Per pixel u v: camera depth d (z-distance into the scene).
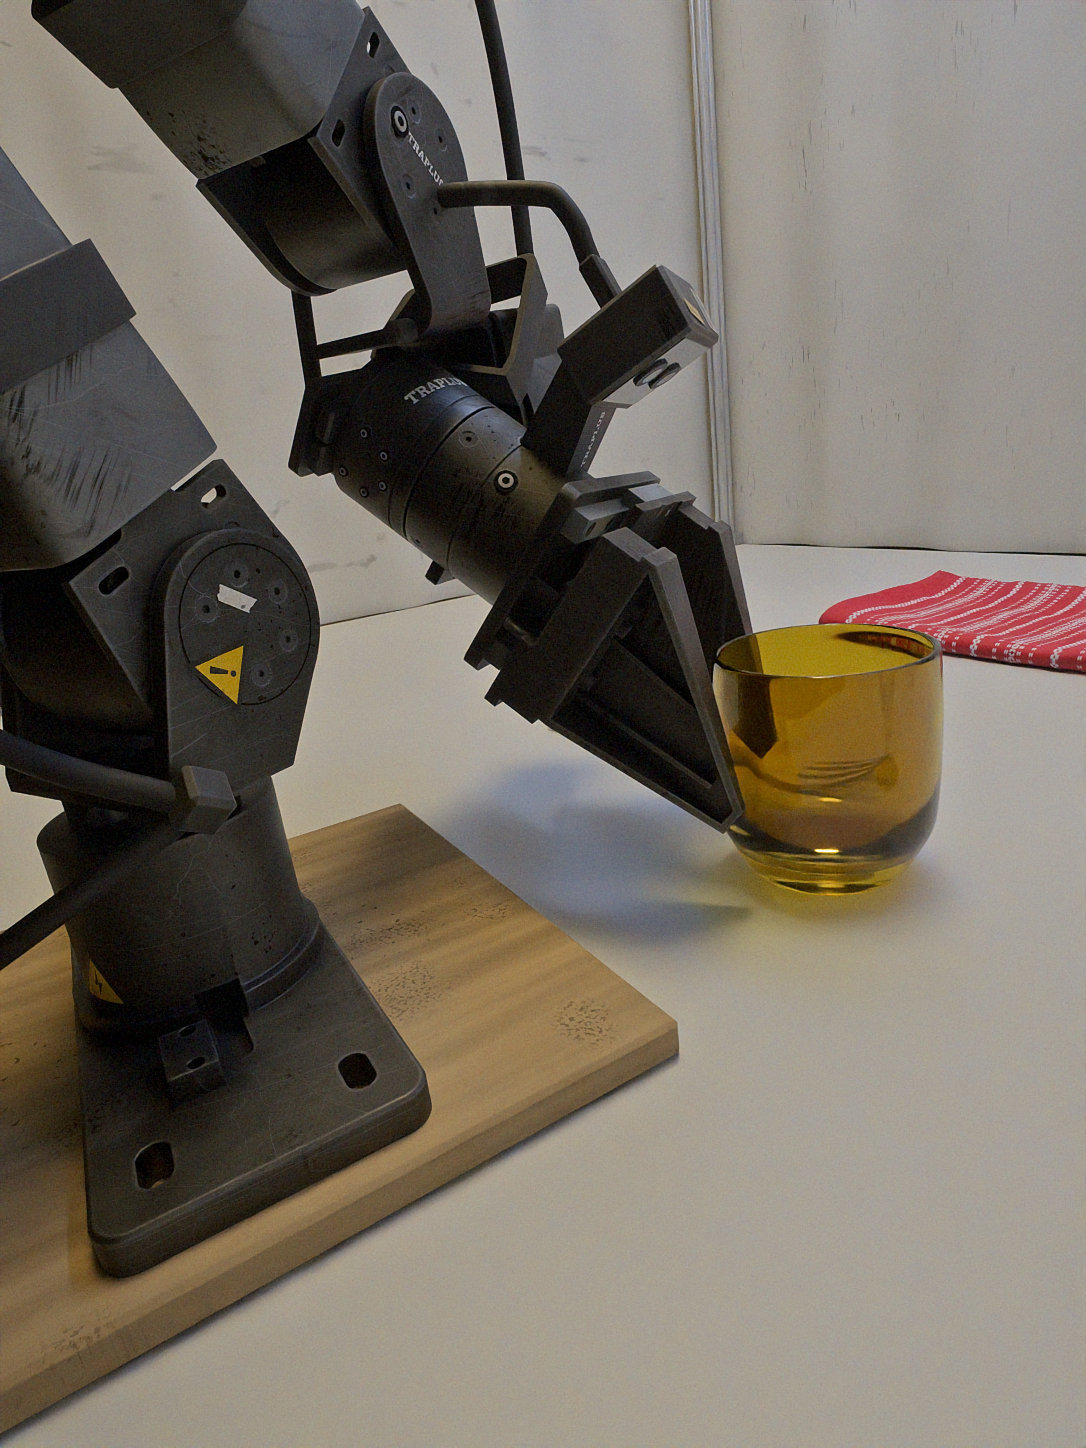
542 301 0.343
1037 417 0.853
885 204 0.937
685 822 0.365
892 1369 0.147
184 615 0.203
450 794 0.429
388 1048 0.212
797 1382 0.147
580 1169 0.196
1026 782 0.363
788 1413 0.142
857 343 1.004
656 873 0.325
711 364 1.179
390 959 0.268
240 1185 0.177
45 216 0.176
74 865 0.214
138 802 0.194
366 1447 0.145
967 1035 0.222
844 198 0.965
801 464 1.129
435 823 0.396
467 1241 0.181
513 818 0.391
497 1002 0.240
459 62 0.941
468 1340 0.160
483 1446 0.143
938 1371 0.146
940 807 0.350
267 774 0.228
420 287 0.277
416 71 0.909
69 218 0.789
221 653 0.213
